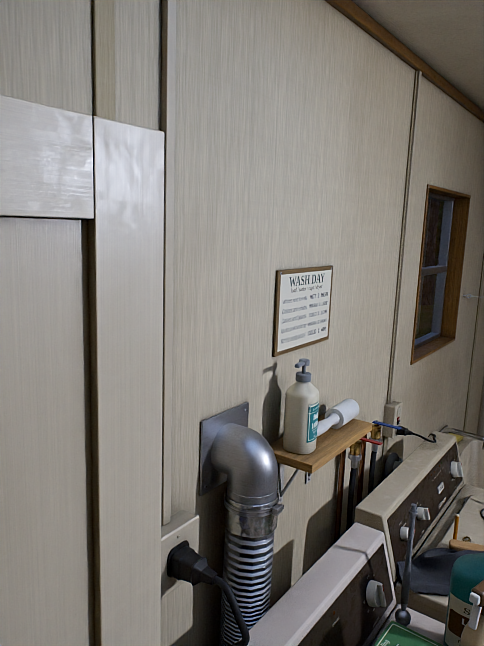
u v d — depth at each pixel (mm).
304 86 1139
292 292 1199
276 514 1005
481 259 2699
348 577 1106
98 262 387
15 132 324
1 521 360
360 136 1391
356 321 1529
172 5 792
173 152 834
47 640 405
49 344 372
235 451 1003
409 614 1169
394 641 1067
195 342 959
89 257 388
